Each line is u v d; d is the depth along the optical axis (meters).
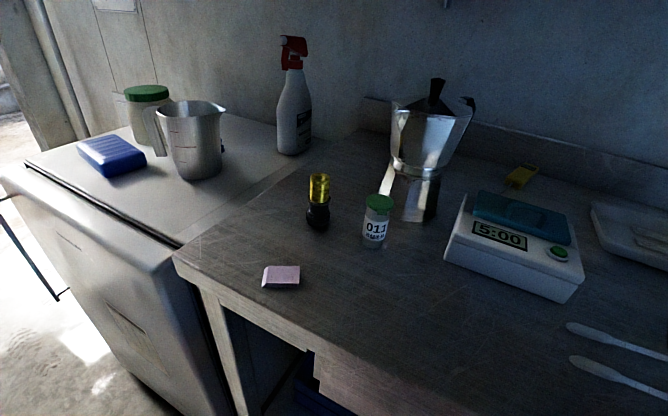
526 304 0.348
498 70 0.602
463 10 0.578
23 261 1.469
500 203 0.412
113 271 0.498
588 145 0.590
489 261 0.367
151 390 1.045
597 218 0.472
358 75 0.744
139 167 0.635
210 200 0.561
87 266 0.572
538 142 0.620
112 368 1.093
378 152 0.676
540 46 0.549
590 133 0.578
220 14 0.837
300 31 0.756
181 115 0.619
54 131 1.562
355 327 0.308
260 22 0.793
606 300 0.361
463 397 0.257
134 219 0.504
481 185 0.585
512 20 0.550
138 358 0.812
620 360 0.293
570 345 0.306
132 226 0.507
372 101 0.747
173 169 0.646
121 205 0.527
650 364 0.291
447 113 0.367
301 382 0.774
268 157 0.727
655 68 0.485
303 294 0.337
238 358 0.514
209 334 0.599
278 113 0.687
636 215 0.496
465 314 0.331
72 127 1.627
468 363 0.283
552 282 0.341
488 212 0.391
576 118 0.578
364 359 0.282
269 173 0.662
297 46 0.627
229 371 0.547
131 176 0.610
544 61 0.558
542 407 0.253
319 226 0.435
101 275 0.552
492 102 0.636
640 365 0.289
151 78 1.110
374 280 0.362
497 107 0.636
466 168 0.644
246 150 0.750
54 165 0.625
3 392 0.978
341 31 0.709
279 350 0.969
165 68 1.049
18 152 2.414
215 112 0.613
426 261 0.396
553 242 0.374
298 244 0.405
